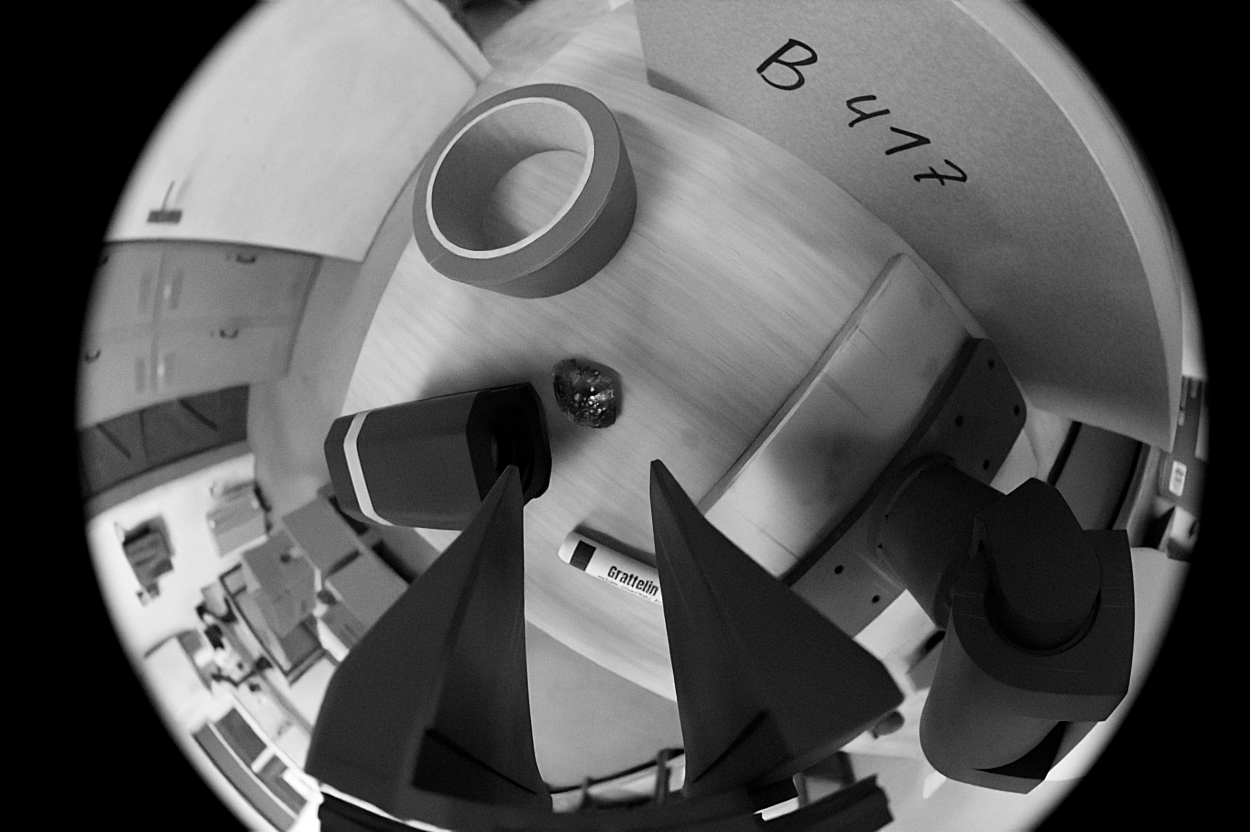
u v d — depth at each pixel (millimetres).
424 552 1311
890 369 140
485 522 67
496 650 57
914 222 119
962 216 89
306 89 315
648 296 164
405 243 1059
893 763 671
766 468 156
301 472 1381
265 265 793
